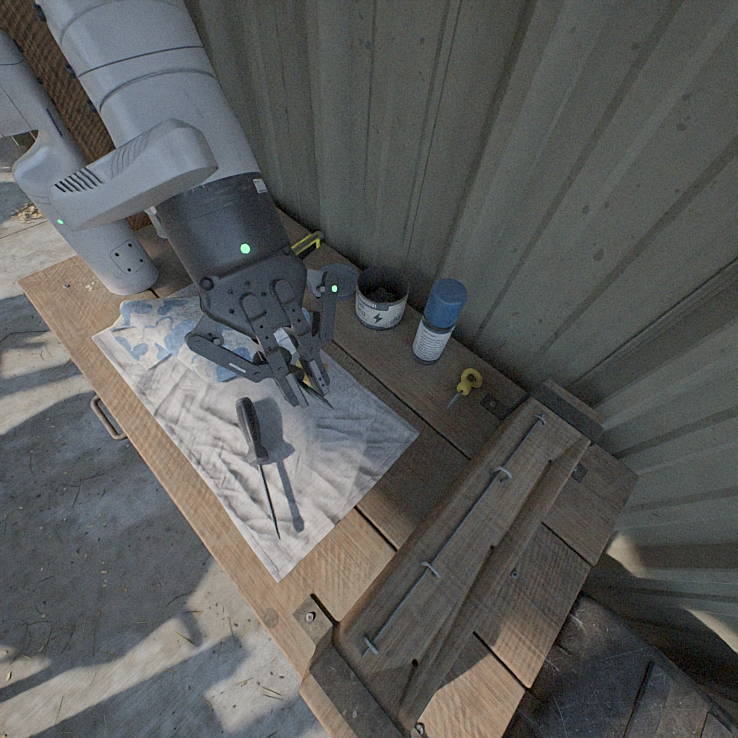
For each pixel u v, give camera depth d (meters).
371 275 0.577
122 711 0.920
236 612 1.049
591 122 0.312
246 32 0.538
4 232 1.834
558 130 0.334
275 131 0.646
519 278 0.461
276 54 0.528
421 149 0.447
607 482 0.472
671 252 0.326
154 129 0.135
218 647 1.003
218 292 0.220
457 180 0.442
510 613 0.385
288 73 0.528
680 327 0.357
